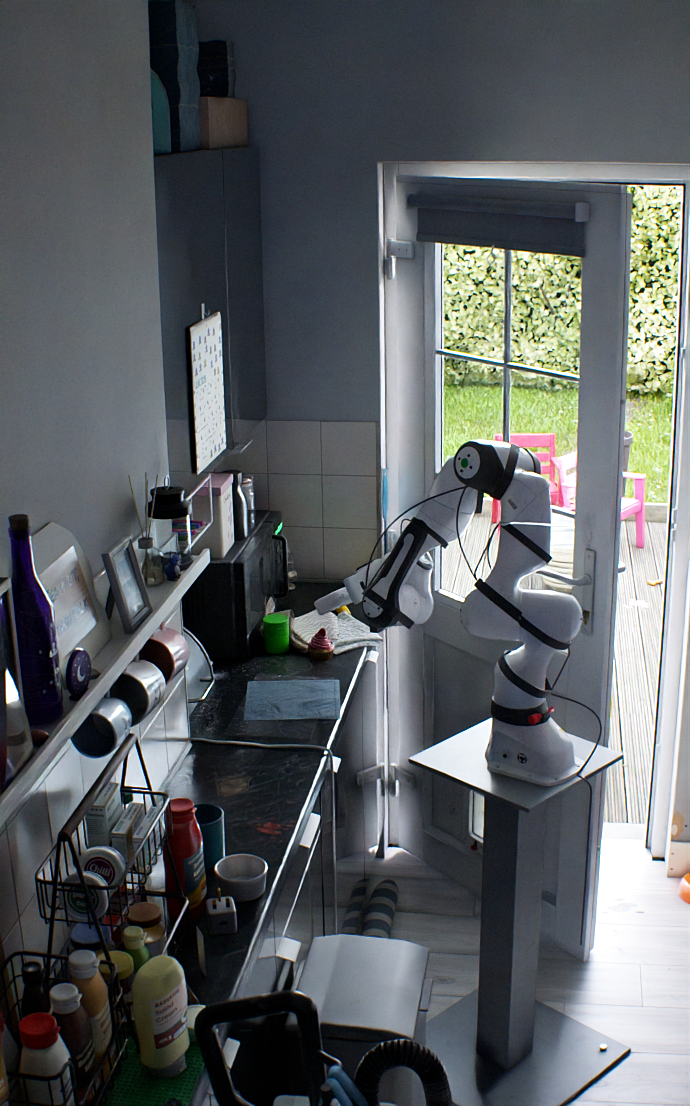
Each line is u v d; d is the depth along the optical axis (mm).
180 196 2752
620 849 4088
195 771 2717
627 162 3338
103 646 2103
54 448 2032
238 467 3752
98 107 2146
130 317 2372
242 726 2917
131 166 2333
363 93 3386
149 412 2509
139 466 2461
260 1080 2293
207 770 2721
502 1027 3068
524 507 2752
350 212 3489
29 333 1913
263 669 3224
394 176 3529
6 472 1853
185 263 2814
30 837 1953
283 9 3347
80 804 1831
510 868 2926
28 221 1885
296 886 2591
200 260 2931
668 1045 3176
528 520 2749
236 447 3322
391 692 4003
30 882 1954
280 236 3538
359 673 3223
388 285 3624
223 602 3221
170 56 2746
